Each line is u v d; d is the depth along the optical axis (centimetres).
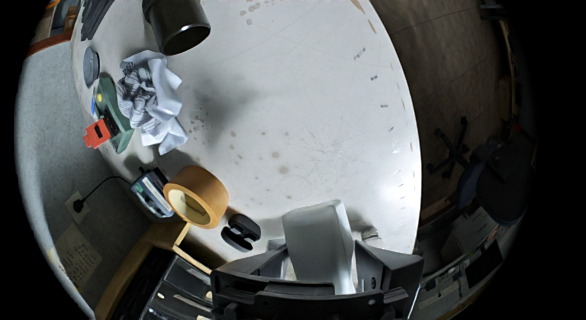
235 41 15.0
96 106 19.1
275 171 20.7
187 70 17.1
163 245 25.5
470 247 30.0
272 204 23.5
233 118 18.7
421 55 63.6
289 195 22.1
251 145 19.7
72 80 23.8
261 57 15.3
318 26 13.1
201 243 37.2
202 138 20.7
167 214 25.4
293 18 13.2
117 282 13.9
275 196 22.7
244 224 24.3
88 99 24.6
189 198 25.5
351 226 23.3
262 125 18.4
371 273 6.0
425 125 79.9
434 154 85.7
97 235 20.5
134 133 23.8
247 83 16.7
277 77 15.9
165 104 15.2
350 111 16.0
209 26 12.3
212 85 17.4
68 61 20.2
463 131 64.0
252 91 17.0
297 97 16.4
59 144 17.2
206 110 18.9
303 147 18.6
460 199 48.5
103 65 19.0
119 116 19.7
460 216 84.9
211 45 15.5
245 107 17.9
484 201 22.6
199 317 16.0
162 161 24.7
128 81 13.4
